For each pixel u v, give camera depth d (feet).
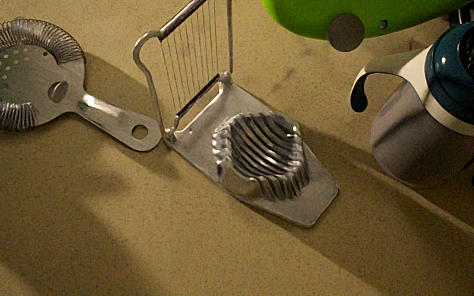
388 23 1.135
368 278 1.184
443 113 0.967
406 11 1.132
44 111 1.276
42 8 1.414
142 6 1.433
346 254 1.202
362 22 1.101
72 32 1.390
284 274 1.178
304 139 1.306
